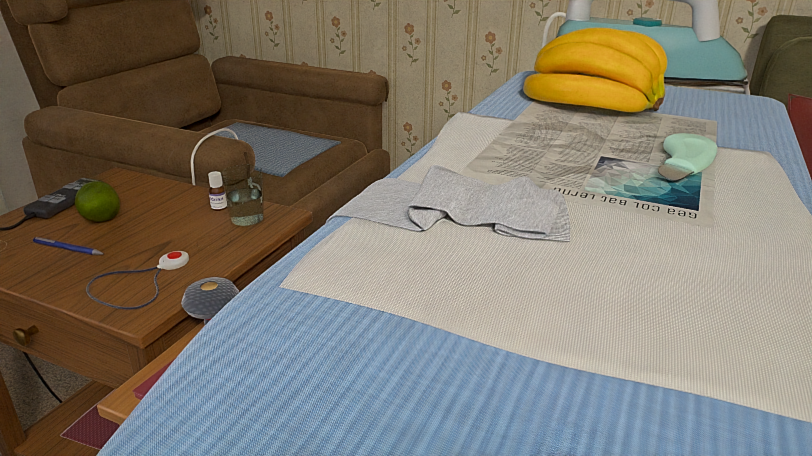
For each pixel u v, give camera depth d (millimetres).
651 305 367
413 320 351
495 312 358
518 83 842
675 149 574
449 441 271
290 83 1958
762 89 1409
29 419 1462
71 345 910
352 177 1699
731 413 290
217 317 353
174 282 914
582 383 306
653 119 700
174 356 825
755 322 353
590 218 471
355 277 389
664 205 493
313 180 1654
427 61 1919
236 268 957
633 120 696
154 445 267
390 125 2070
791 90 1359
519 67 1806
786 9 1479
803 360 324
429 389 301
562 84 697
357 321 349
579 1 930
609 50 686
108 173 1281
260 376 307
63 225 1070
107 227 1067
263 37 2134
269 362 317
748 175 554
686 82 899
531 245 432
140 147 1368
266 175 1631
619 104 678
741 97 796
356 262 406
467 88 1901
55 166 1545
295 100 1997
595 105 689
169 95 1860
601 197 505
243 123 2004
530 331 342
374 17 1931
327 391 298
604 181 535
